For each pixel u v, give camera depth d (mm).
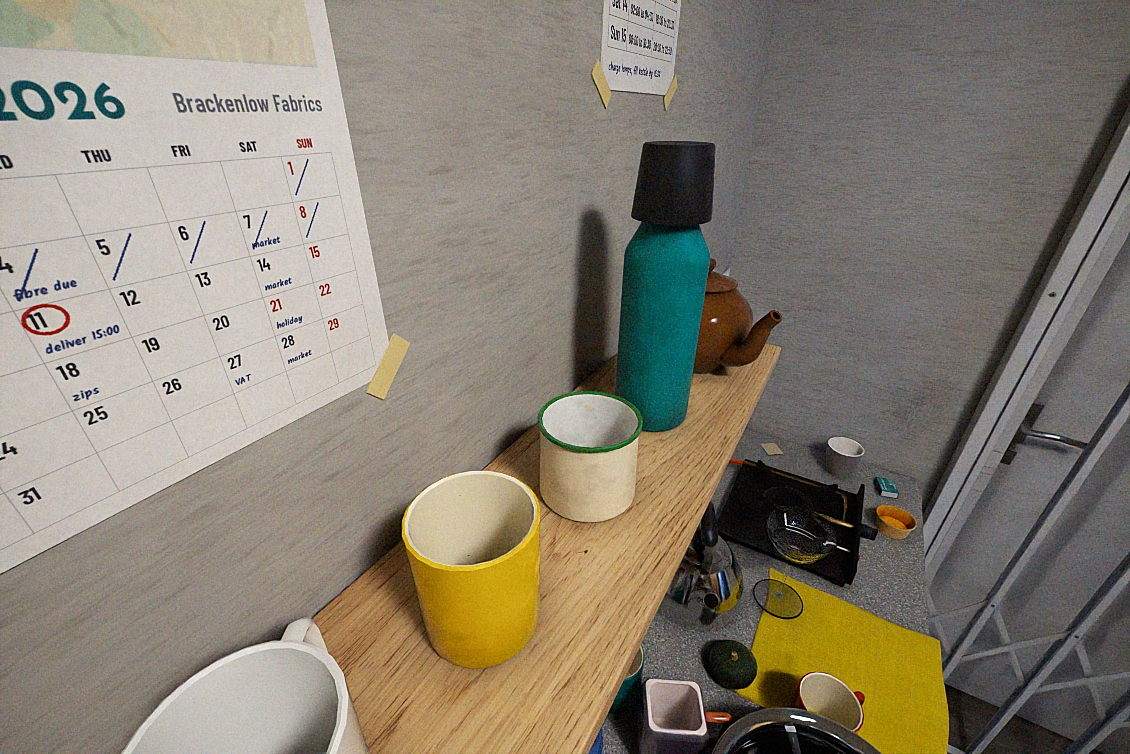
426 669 306
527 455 493
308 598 345
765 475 1134
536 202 457
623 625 332
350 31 267
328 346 305
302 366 293
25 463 198
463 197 374
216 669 212
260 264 257
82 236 196
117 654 248
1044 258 940
